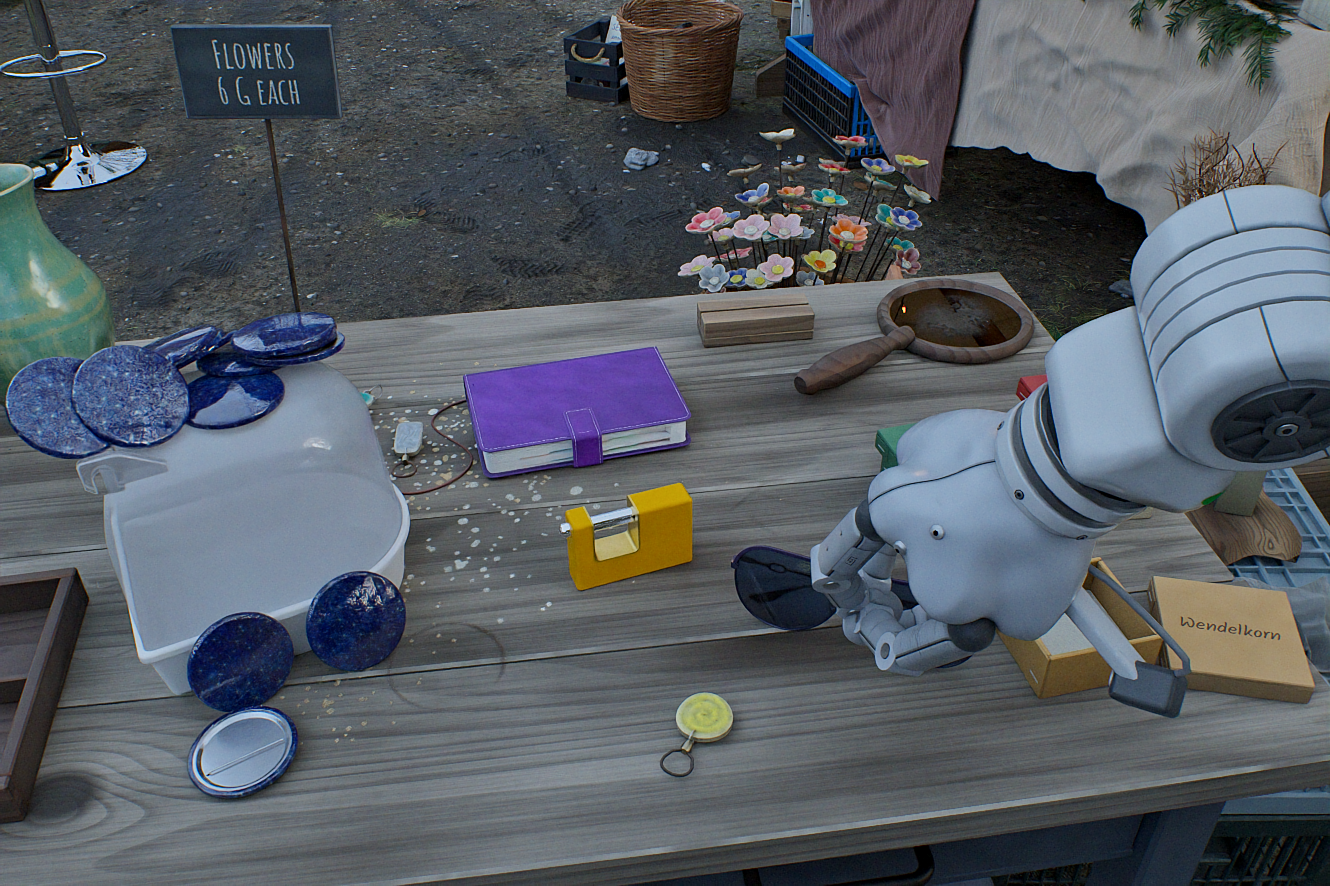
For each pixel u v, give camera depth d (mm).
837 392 873
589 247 2793
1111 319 411
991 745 598
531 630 672
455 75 3881
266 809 572
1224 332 342
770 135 1864
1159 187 1659
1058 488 417
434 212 2974
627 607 687
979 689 630
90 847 553
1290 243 348
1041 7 1976
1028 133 2085
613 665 649
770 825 561
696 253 2758
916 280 1019
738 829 559
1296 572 1139
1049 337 936
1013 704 621
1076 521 424
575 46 3562
